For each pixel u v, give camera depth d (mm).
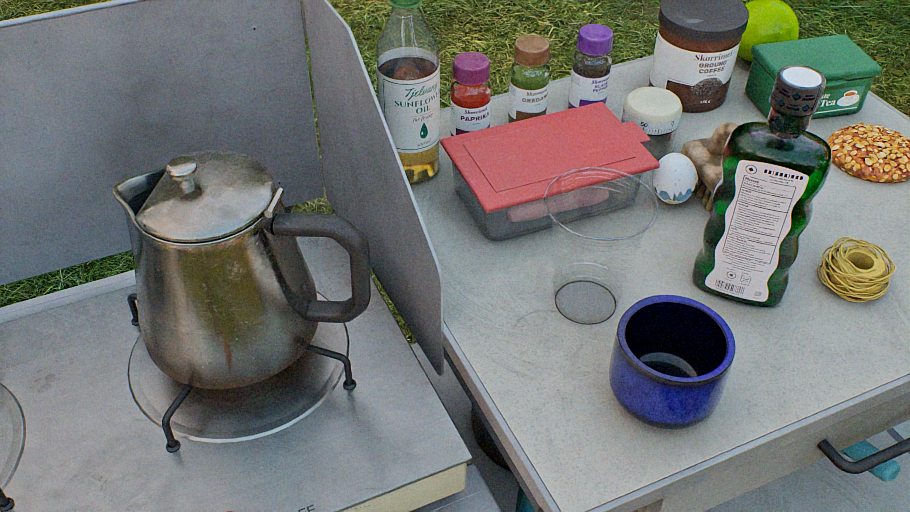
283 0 870
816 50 1037
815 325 809
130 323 837
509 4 2913
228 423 754
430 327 826
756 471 763
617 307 824
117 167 907
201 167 697
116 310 849
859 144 974
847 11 2882
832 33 2755
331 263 897
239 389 781
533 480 691
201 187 677
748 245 779
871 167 957
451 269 860
